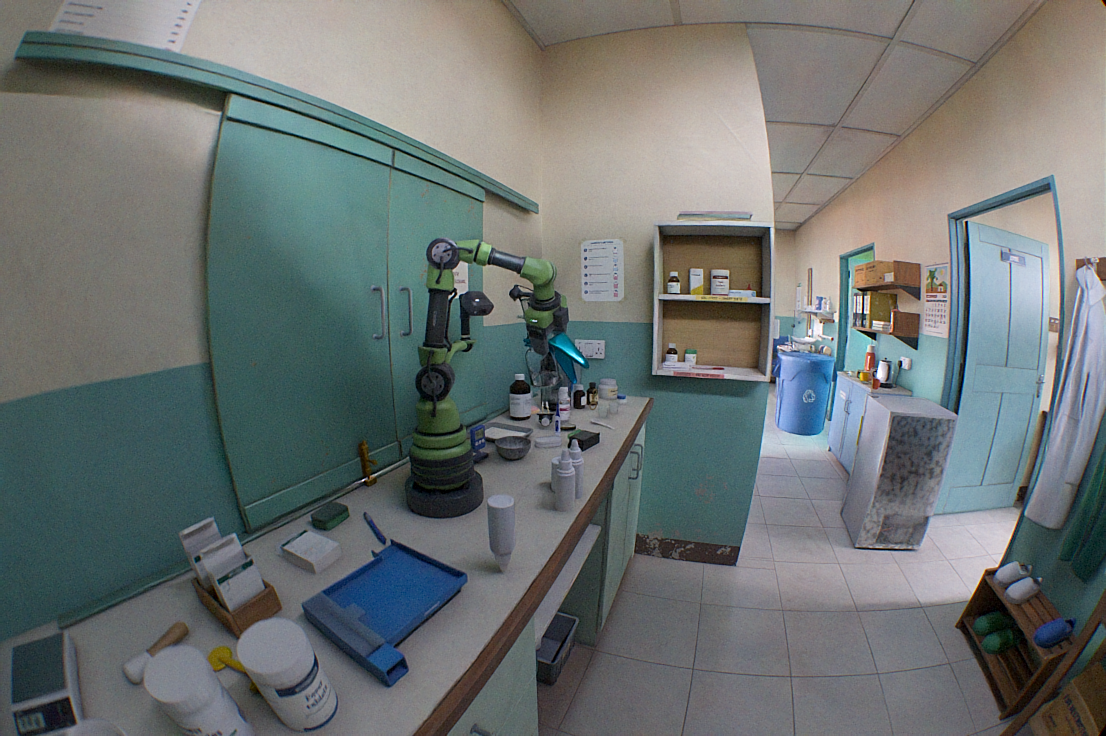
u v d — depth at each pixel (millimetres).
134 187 333
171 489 438
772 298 1298
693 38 1374
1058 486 494
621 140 1624
